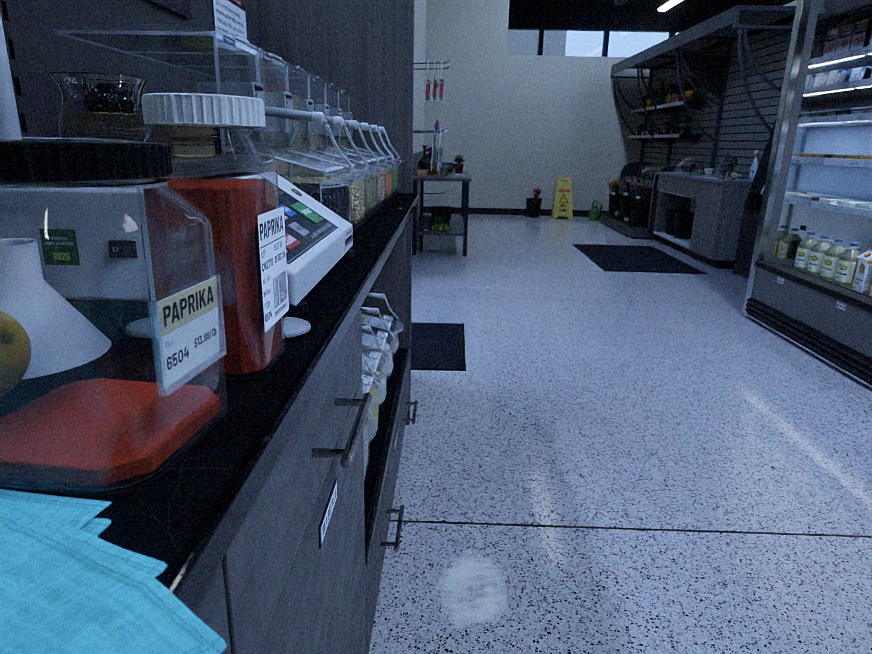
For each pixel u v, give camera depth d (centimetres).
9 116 70.1
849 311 302.2
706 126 689.5
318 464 65.8
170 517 28.4
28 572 24.0
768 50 558.2
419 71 747.9
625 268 552.6
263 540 46.1
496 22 878.0
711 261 576.9
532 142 925.3
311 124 144.1
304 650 61.4
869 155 336.5
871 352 285.7
